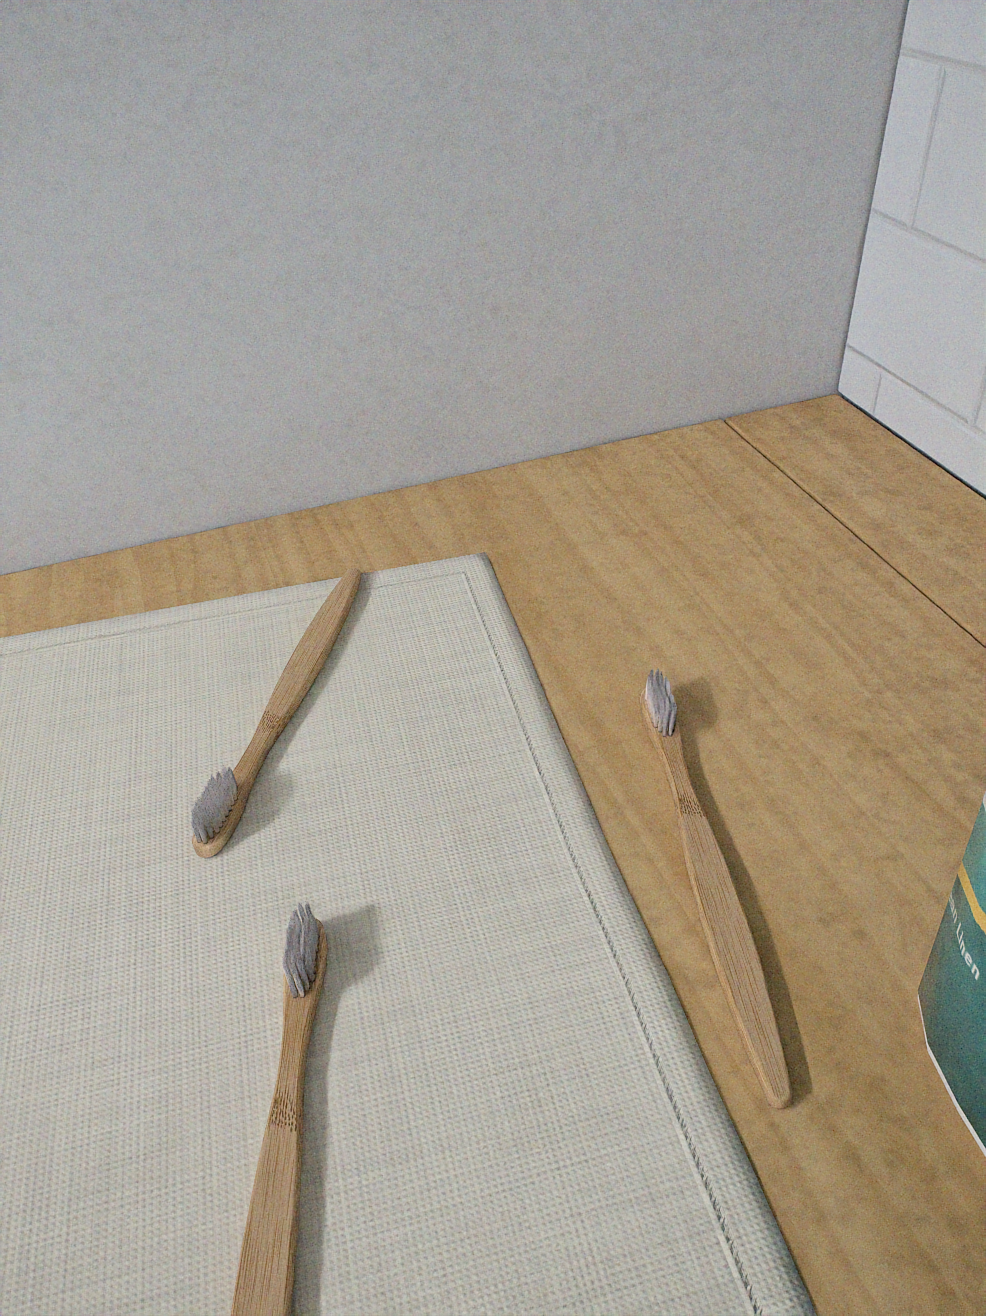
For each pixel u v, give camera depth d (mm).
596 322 543
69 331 460
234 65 419
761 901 343
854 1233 264
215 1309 257
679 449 578
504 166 479
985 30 455
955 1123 284
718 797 379
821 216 549
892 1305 251
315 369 508
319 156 450
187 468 517
